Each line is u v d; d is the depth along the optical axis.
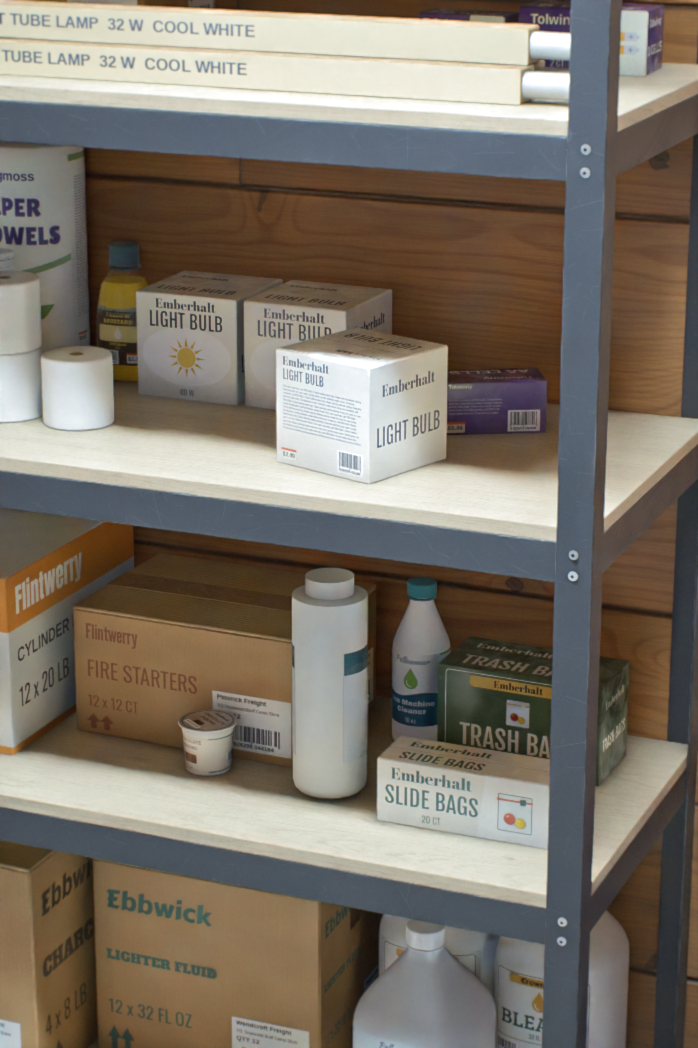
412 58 2.453
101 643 2.929
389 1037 2.752
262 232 2.982
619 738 2.874
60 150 2.923
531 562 2.459
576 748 2.495
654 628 2.927
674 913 3.014
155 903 2.978
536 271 2.859
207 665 2.877
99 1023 3.061
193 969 2.984
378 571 3.051
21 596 2.876
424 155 2.382
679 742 2.947
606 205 2.331
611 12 2.272
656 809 2.805
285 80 2.491
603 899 2.637
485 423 2.754
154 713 2.926
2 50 2.608
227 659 2.864
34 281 2.775
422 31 2.441
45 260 2.952
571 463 2.409
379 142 2.396
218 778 2.843
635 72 2.608
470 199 2.865
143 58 2.546
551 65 2.638
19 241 2.943
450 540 2.488
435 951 2.767
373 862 2.633
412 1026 2.743
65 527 3.021
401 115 2.380
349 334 2.674
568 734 2.494
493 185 2.849
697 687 2.903
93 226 3.071
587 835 2.536
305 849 2.663
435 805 2.700
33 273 2.809
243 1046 2.989
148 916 2.987
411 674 2.896
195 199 3.005
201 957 2.975
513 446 2.712
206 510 2.589
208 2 2.870
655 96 2.467
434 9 2.721
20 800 2.792
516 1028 2.932
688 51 2.717
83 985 3.054
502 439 2.739
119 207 3.049
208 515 2.590
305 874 2.670
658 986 3.051
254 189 2.970
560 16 2.619
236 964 2.958
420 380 2.603
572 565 2.439
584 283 2.351
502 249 2.867
